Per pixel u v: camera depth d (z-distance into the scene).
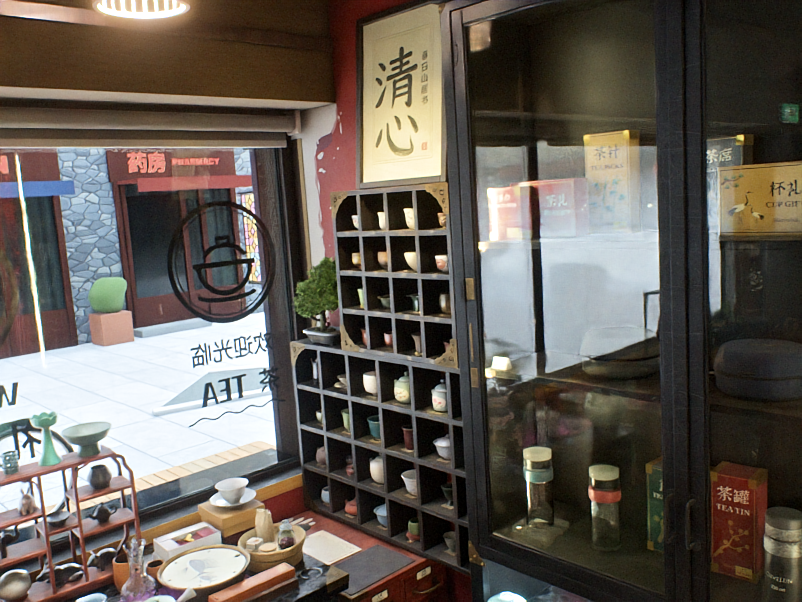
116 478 2.101
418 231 2.058
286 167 2.613
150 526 2.293
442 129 2.025
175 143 2.278
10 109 1.917
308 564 2.078
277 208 2.664
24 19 1.773
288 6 2.277
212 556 2.035
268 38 2.221
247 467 2.789
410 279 2.217
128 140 2.178
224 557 2.024
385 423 2.298
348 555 2.292
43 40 1.804
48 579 1.988
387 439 2.308
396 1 2.160
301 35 2.301
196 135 2.326
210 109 2.354
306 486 2.654
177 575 1.941
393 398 2.316
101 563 2.039
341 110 2.404
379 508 2.441
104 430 1.985
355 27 2.301
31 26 1.784
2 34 1.742
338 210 2.322
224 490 2.236
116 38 1.924
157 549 2.138
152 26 1.975
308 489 2.661
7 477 1.868
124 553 2.034
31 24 1.784
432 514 2.181
